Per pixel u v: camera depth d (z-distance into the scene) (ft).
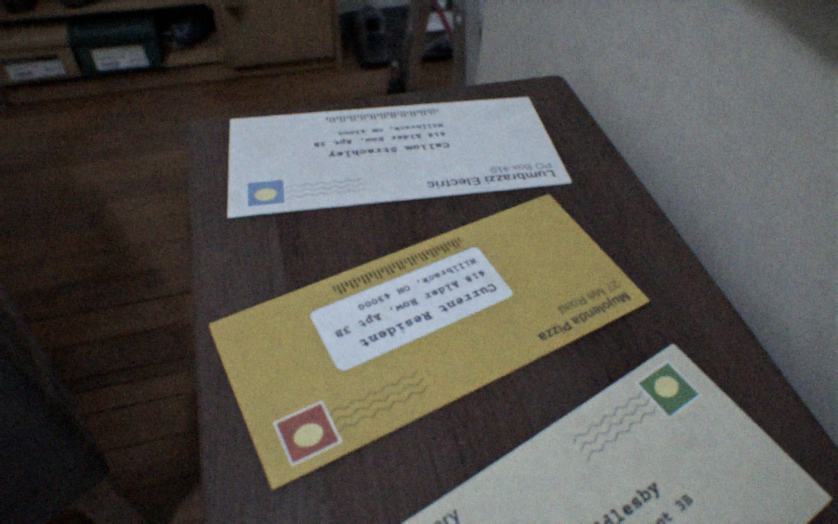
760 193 1.288
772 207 1.263
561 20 1.981
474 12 3.712
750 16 1.229
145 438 3.632
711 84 1.372
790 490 0.964
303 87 6.092
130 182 5.072
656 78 1.560
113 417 3.707
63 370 3.897
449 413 1.032
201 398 1.026
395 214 1.337
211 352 1.085
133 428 3.669
